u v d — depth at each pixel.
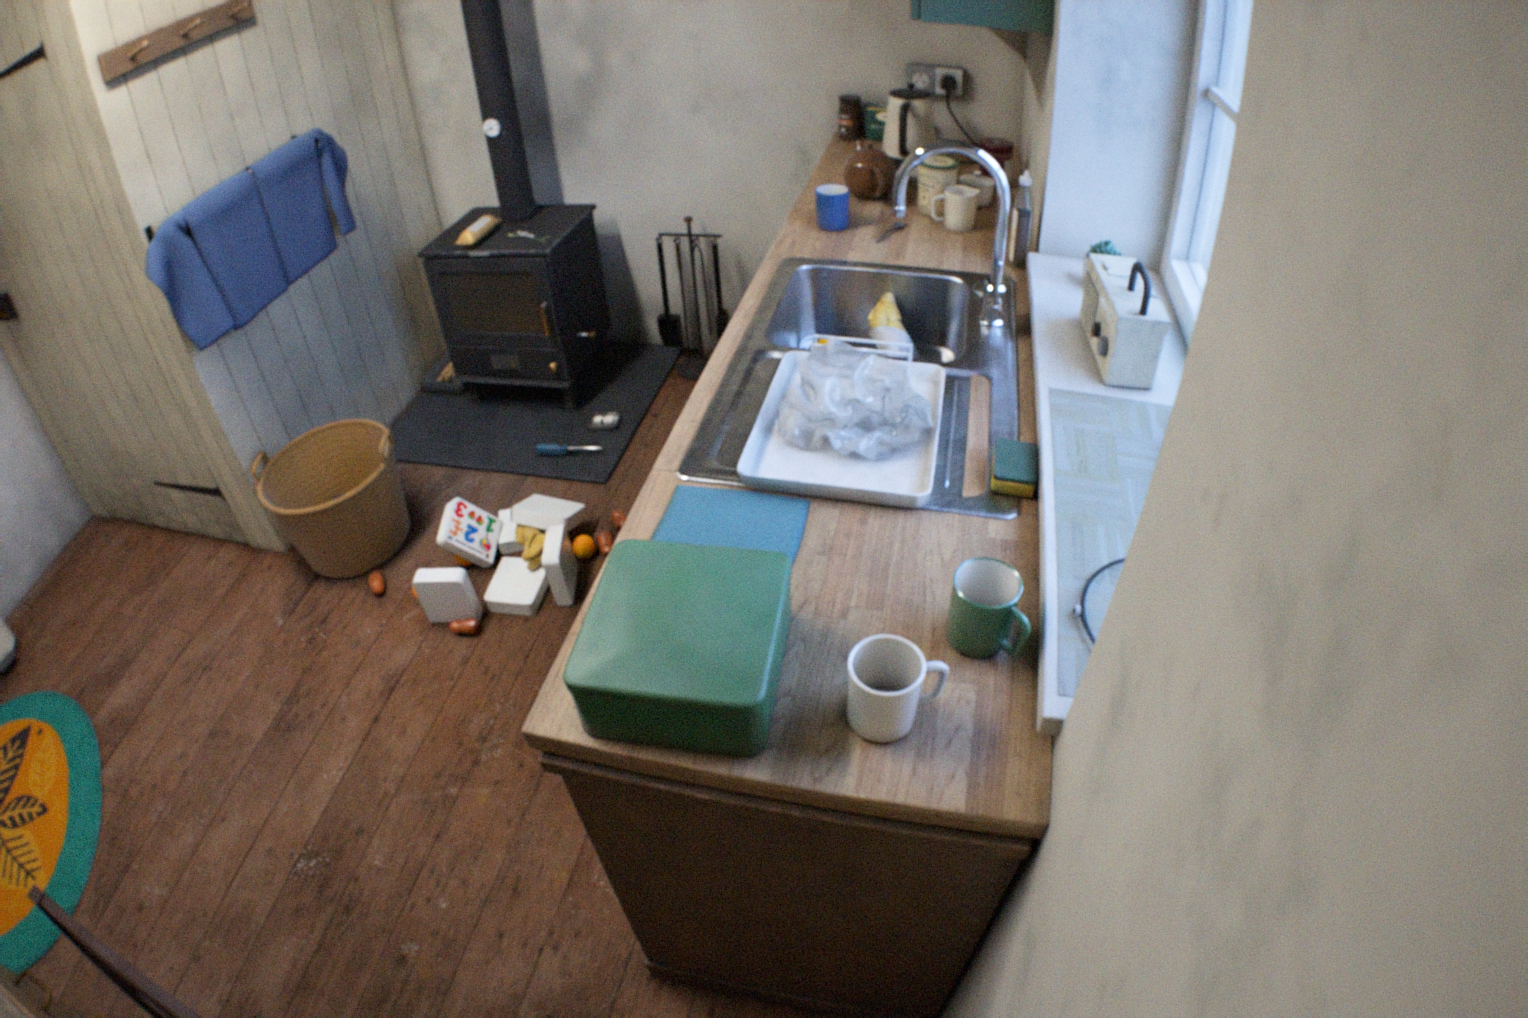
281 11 1.994
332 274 2.574
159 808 1.869
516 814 1.862
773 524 1.179
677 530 1.183
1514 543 0.164
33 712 2.094
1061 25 1.322
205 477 2.416
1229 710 0.387
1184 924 0.380
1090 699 0.741
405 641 2.269
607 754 0.939
